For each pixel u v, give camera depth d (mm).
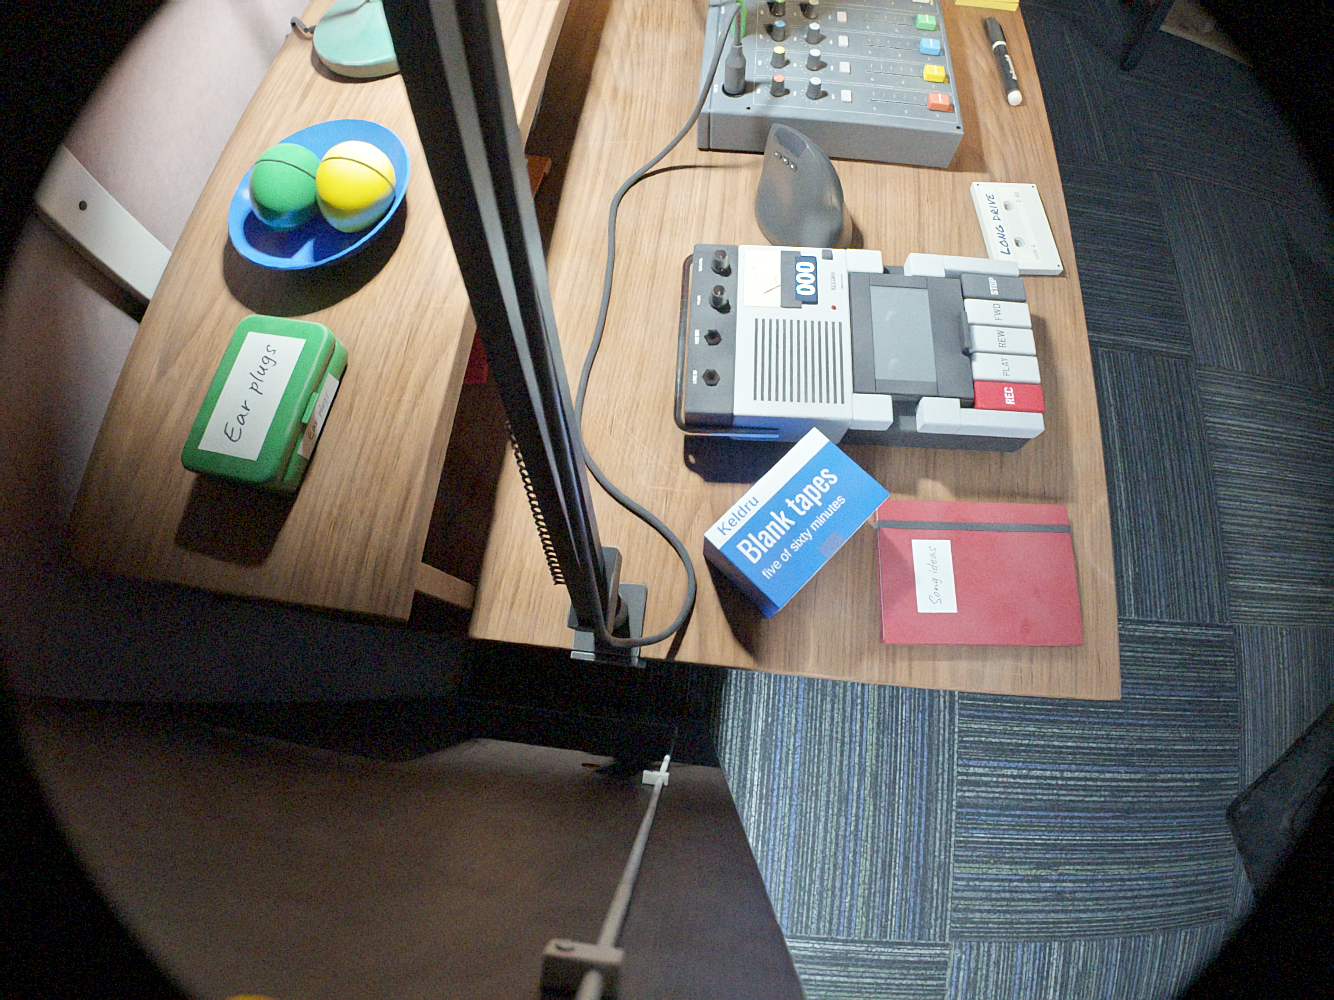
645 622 442
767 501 403
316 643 625
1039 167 567
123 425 338
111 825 142
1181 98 1600
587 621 349
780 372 443
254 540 315
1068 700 1109
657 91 600
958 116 525
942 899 1012
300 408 310
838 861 1037
